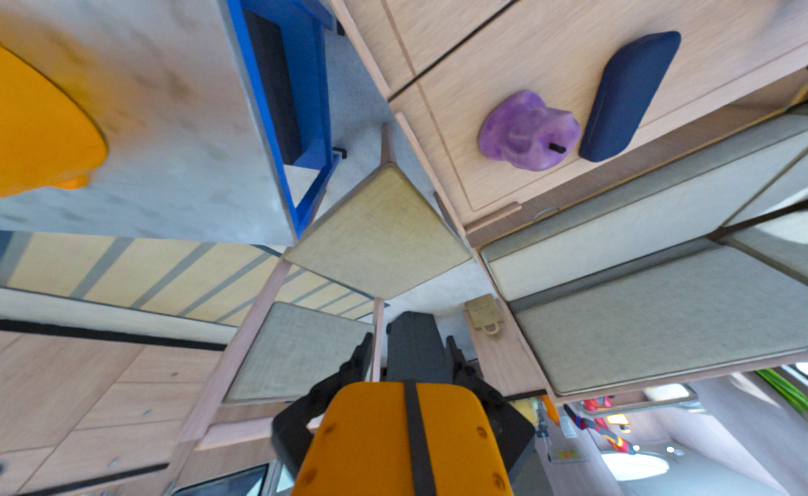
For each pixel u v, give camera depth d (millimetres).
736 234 773
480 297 2011
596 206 622
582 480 2200
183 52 156
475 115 256
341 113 638
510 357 1730
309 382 417
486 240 786
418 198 404
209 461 1724
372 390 113
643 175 611
